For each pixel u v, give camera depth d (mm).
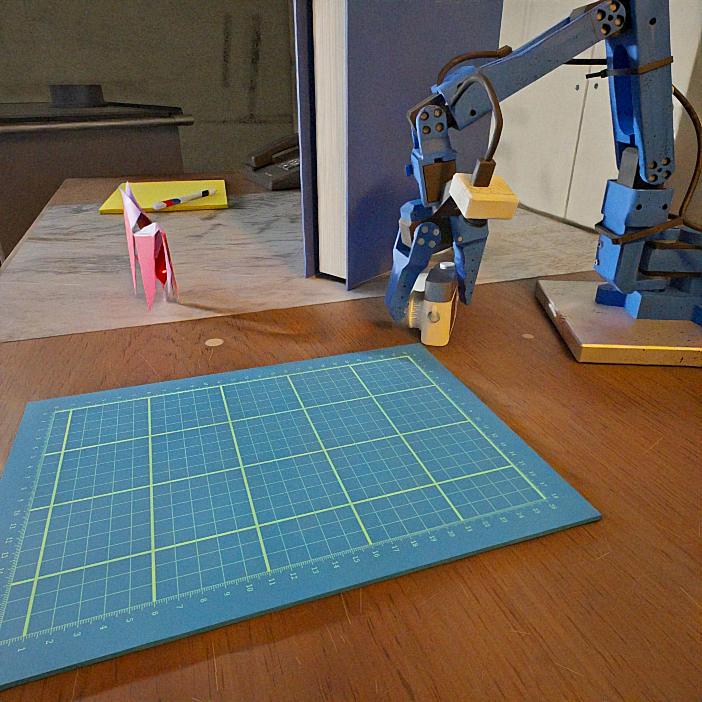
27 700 204
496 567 260
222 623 230
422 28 563
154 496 299
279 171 1172
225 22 2368
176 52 2355
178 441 345
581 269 664
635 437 354
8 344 477
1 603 238
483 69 397
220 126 2529
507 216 377
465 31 620
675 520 287
